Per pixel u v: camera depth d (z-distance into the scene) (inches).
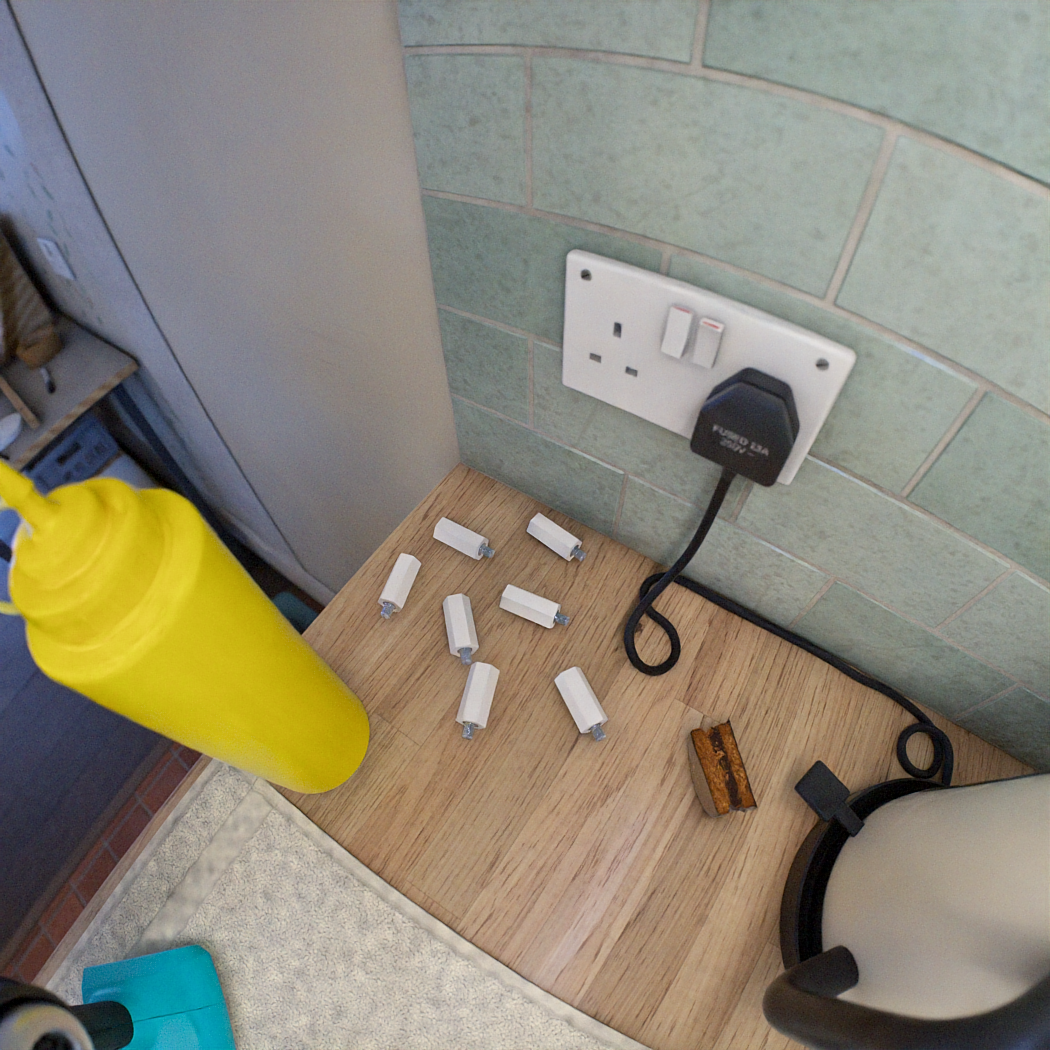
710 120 6.26
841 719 12.92
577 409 12.82
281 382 21.94
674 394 10.35
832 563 11.50
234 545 53.70
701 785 11.52
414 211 10.98
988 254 5.30
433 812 11.90
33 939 33.46
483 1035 8.98
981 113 4.09
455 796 12.12
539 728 13.07
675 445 11.84
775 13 4.60
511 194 9.11
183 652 5.91
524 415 14.15
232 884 10.54
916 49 4.01
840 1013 5.24
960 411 7.19
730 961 9.83
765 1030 8.86
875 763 12.18
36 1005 3.37
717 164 6.75
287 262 15.03
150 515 5.75
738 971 9.68
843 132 5.37
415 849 11.40
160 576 5.74
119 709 5.93
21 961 32.01
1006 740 11.57
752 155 6.35
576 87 6.83
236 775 12.05
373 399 18.56
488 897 10.82
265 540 51.14
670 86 6.14
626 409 11.42
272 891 10.54
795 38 4.74
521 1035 8.99
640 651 14.19
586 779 12.34
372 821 11.73
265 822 11.44
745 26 4.93
